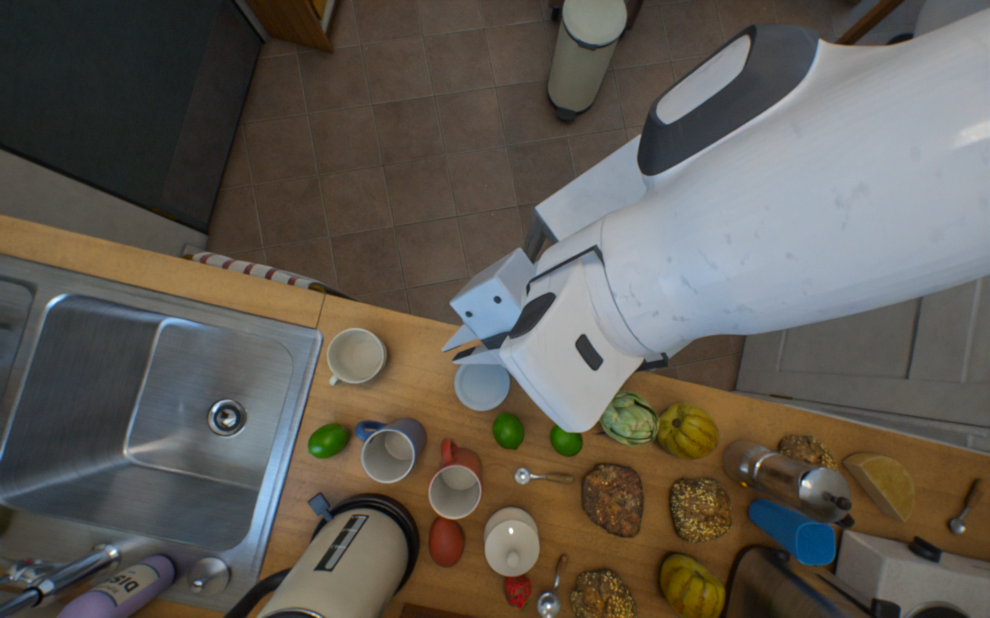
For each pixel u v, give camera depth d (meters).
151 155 1.143
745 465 0.526
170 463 0.688
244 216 1.431
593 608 0.521
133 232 1.142
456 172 1.486
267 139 1.450
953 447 0.597
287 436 0.537
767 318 0.125
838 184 0.094
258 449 0.698
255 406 0.702
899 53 0.098
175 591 0.519
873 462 0.557
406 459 0.540
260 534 0.528
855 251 0.098
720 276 0.120
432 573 0.542
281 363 0.708
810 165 0.099
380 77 1.487
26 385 0.526
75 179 0.966
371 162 1.469
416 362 0.555
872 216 0.092
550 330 0.147
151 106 1.109
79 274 0.530
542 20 1.539
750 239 0.111
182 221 1.301
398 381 0.552
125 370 0.657
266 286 0.548
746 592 0.522
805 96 0.116
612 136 1.530
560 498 0.557
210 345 0.702
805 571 0.502
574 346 0.153
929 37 0.095
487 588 0.545
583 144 1.522
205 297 0.542
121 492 0.597
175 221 1.271
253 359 0.705
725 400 0.579
